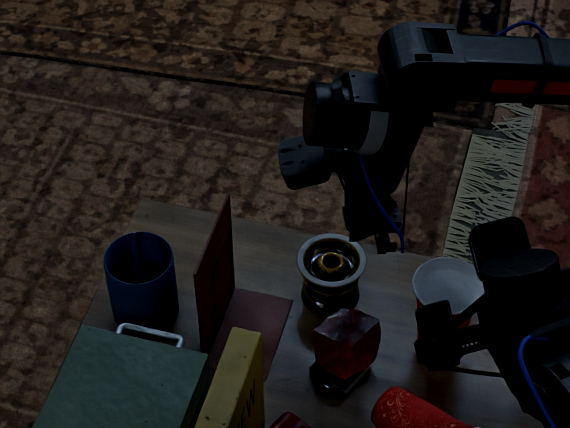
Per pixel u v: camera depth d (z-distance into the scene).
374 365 1.310
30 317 2.308
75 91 2.766
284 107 2.721
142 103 2.734
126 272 1.359
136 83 2.782
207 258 1.226
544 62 1.061
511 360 0.881
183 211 1.470
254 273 1.402
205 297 1.251
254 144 2.637
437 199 2.521
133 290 1.274
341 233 2.456
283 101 2.735
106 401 1.164
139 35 2.907
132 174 2.576
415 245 2.433
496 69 1.052
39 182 2.562
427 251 2.422
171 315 1.336
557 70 1.060
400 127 1.098
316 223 2.475
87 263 2.403
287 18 2.949
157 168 2.588
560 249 2.423
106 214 2.495
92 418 1.150
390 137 1.104
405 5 2.985
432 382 1.294
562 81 1.069
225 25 2.931
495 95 1.075
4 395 2.181
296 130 2.668
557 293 0.867
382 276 1.398
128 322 1.323
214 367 1.307
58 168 2.591
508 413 1.265
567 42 1.086
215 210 2.501
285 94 2.752
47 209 2.506
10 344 2.262
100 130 2.673
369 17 2.951
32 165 2.598
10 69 2.826
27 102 2.742
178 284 1.390
